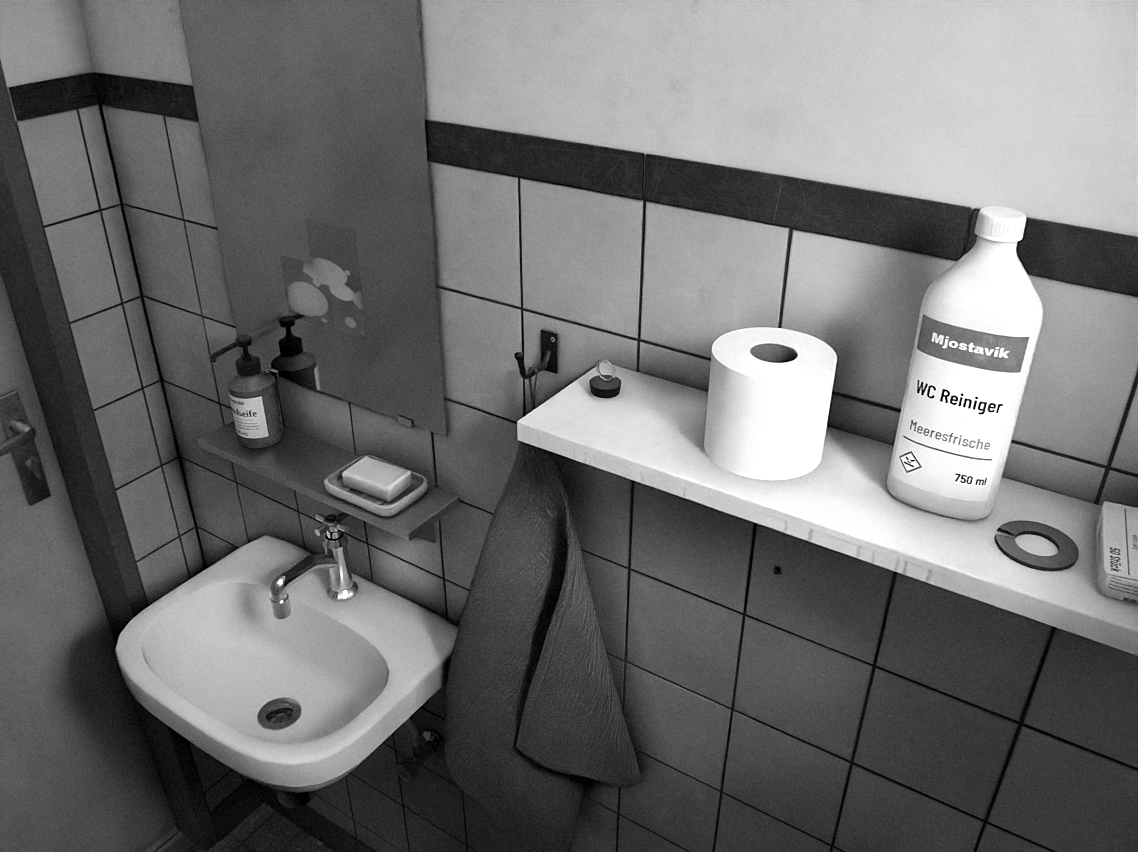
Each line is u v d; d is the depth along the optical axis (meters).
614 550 1.156
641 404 0.954
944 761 1.010
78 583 1.685
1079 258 0.729
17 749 1.666
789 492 0.817
